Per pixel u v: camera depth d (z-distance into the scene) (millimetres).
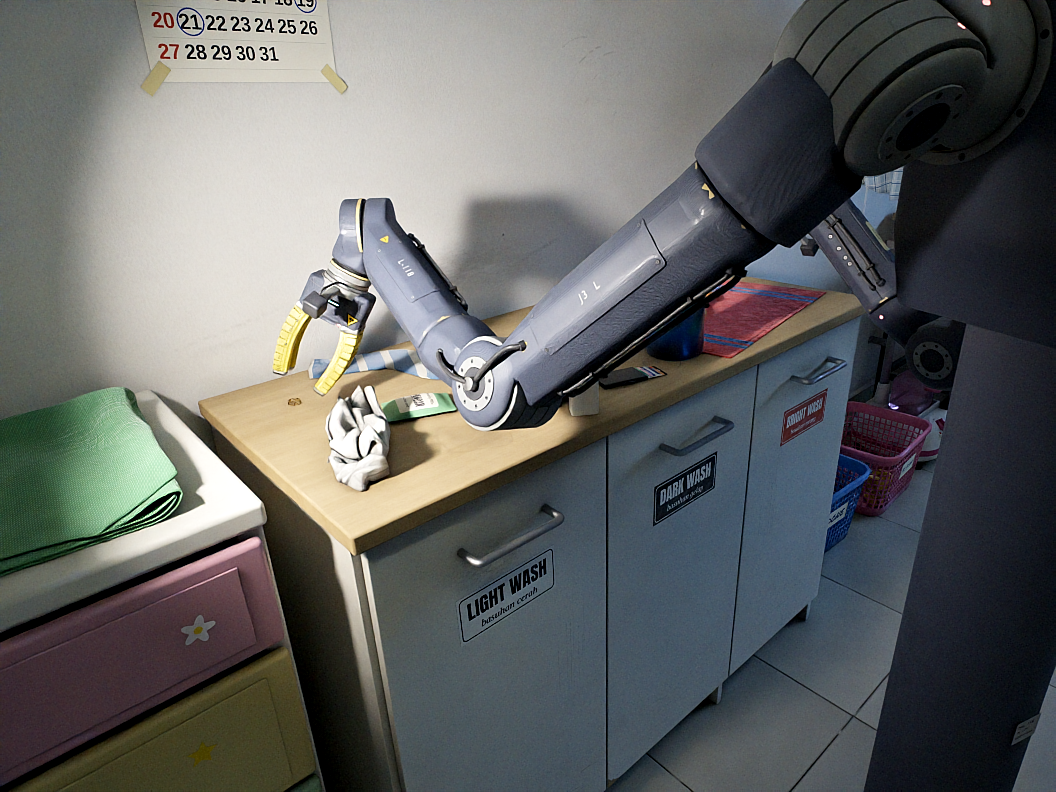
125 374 1002
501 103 1301
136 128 928
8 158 848
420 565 804
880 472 2291
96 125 898
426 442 898
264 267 1092
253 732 762
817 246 1240
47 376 939
